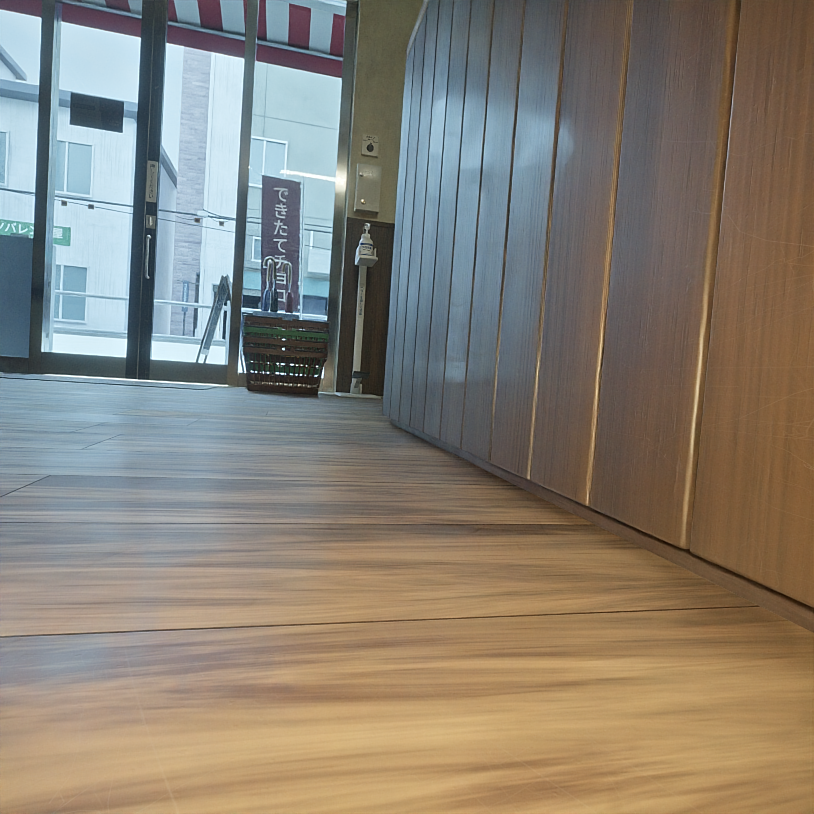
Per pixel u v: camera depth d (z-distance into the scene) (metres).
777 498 0.245
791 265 0.245
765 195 0.261
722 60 0.293
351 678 0.185
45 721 0.152
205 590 0.249
